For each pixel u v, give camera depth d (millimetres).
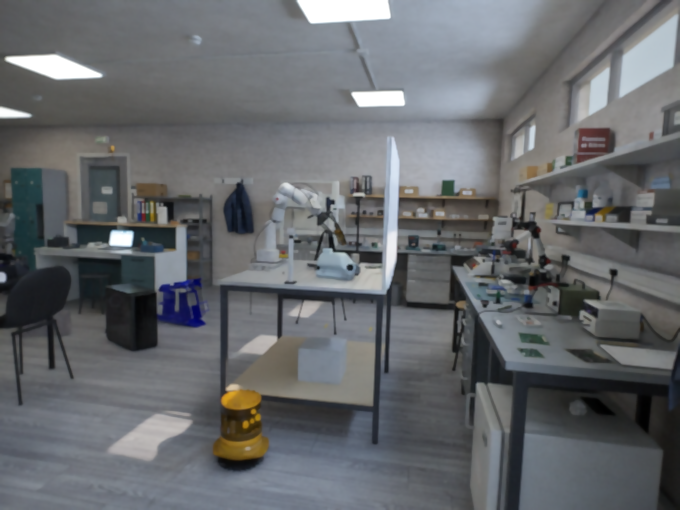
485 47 3338
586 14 2750
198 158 6722
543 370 1354
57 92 5049
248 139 6532
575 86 3273
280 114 5897
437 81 4231
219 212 6737
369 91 4552
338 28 3063
